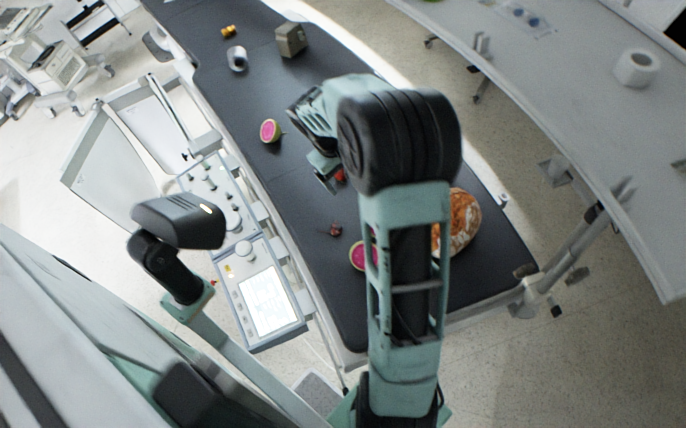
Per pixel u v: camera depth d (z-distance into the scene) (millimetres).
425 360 382
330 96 286
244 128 1050
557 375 1158
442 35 280
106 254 2423
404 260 316
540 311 1202
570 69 197
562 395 1142
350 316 871
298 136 958
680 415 790
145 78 1415
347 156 284
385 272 323
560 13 187
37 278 221
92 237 2506
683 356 781
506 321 1293
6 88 3285
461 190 679
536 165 670
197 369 168
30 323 183
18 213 3002
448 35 269
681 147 140
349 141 258
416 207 265
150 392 170
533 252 1209
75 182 1728
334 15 1707
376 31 1562
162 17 1323
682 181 146
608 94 177
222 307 1989
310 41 941
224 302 1986
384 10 1518
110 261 2398
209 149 1213
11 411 183
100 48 2889
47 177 2878
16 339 187
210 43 1155
